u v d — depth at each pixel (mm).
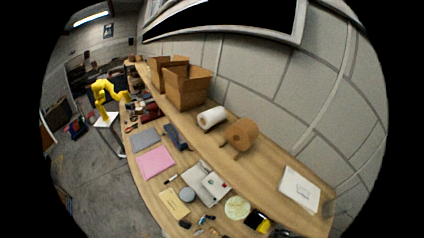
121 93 786
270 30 213
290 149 342
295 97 283
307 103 255
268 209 179
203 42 485
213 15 312
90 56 1307
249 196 215
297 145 314
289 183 231
